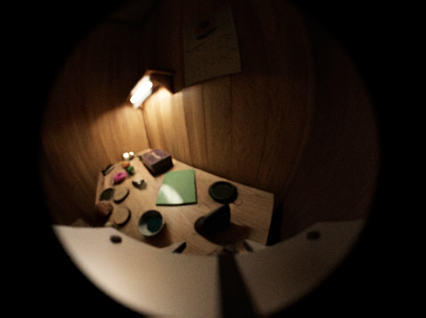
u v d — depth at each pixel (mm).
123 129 675
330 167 88
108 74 362
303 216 127
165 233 210
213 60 261
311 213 104
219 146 428
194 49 267
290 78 165
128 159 668
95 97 350
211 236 209
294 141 236
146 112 741
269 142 293
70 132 223
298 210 162
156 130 733
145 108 729
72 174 254
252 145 337
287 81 175
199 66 301
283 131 250
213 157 476
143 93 566
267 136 290
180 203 319
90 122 376
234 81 271
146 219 231
